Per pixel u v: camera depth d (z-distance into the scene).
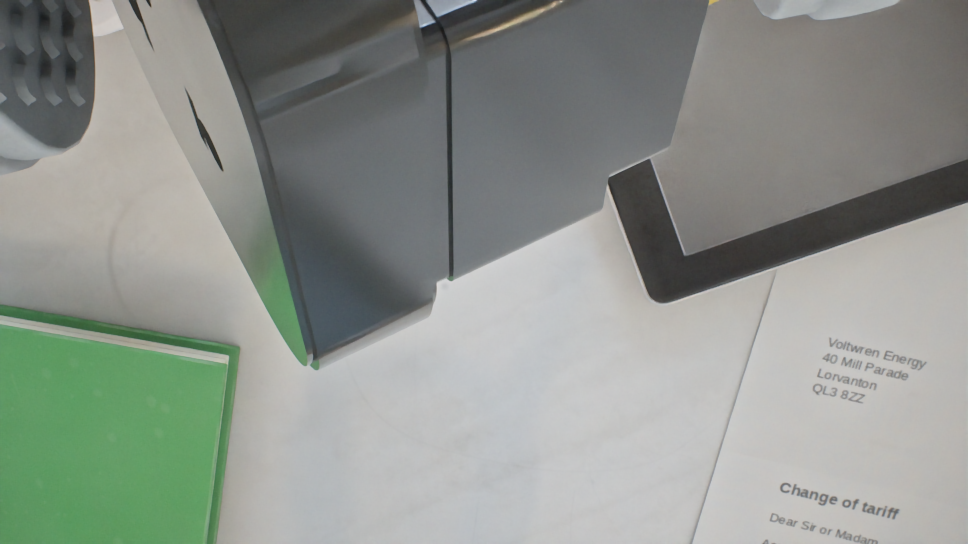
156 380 0.376
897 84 0.344
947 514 0.390
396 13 0.075
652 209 0.359
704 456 0.390
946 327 0.372
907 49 0.341
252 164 0.081
